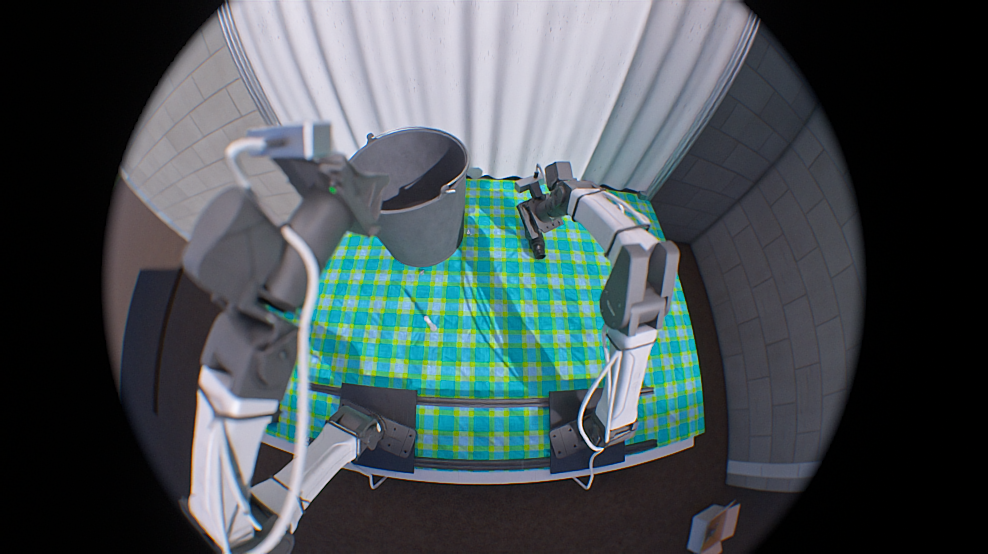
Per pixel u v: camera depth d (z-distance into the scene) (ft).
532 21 1.188
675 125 1.827
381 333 1.932
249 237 0.377
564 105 1.865
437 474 1.507
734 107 1.952
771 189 2.692
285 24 0.866
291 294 0.547
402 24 1.188
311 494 0.707
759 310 3.225
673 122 1.801
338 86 1.579
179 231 4.406
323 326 1.926
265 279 0.472
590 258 2.309
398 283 2.126
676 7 0.738
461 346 1.917
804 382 1.774
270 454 3.090
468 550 2.722
